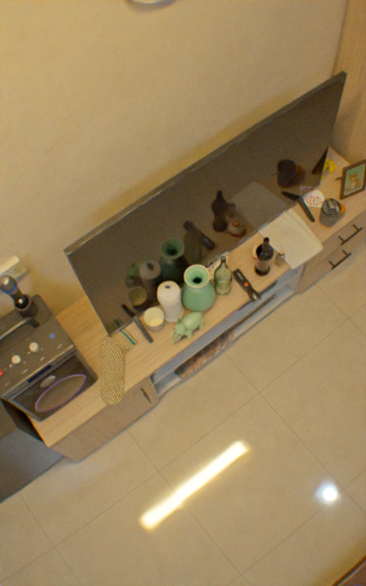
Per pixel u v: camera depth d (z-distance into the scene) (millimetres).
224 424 2435
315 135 1917
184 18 1443
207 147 2025
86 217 1856
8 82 1230
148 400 2134
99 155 1659
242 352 2588
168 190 1556
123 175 1817
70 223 1820
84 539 2223
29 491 2328
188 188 1620
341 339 2588
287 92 2095
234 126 2036
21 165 1468
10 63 1192
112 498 2304
